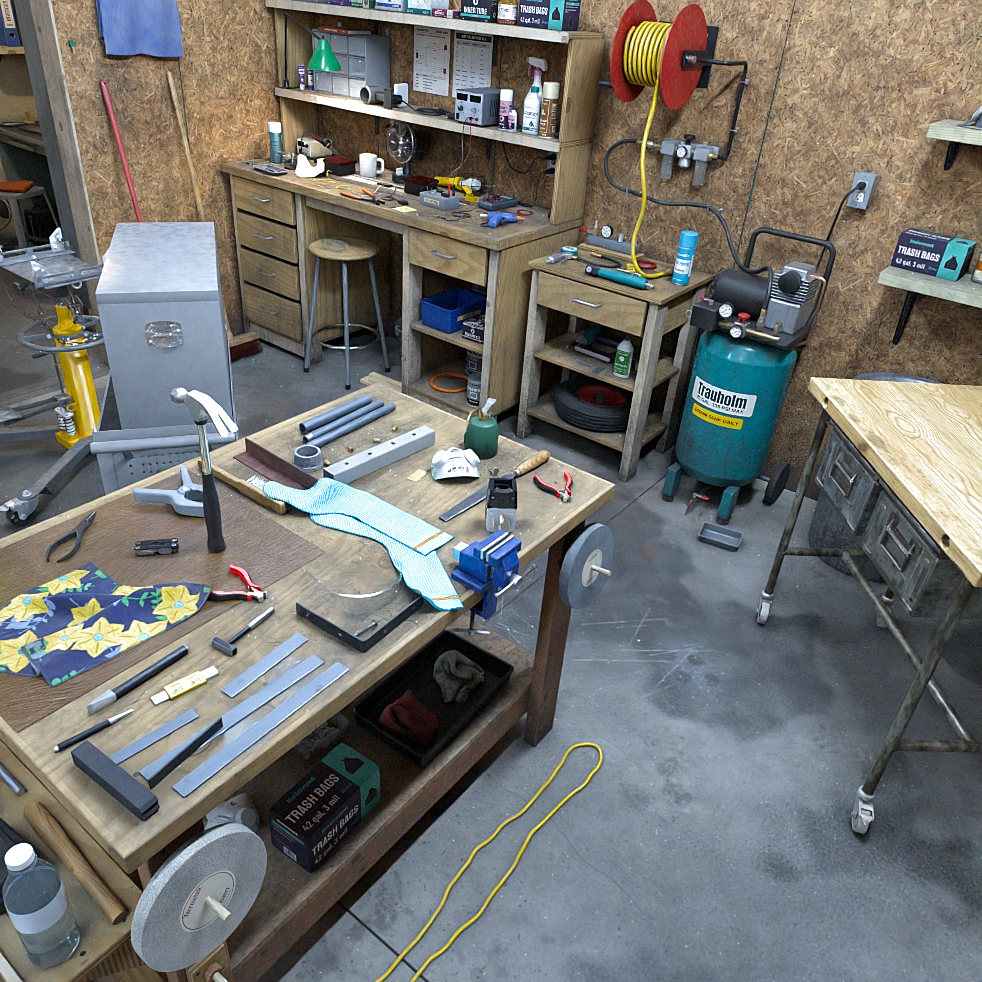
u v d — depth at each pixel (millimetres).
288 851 1608
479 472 1822
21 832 1222
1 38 4886
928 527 1735
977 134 2365
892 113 2671
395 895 1800
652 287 3005
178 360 1926
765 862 1933
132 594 1358
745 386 2887
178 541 1528
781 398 2967
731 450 3024
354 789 1639
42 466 3177
